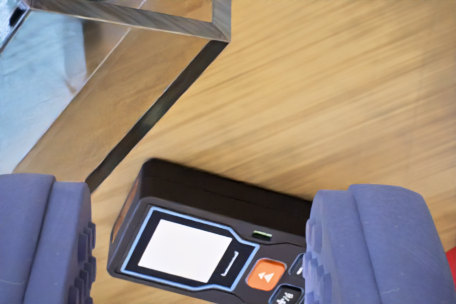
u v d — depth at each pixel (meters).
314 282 0.101
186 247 0.412
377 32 0.369
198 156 0.409
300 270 0.419
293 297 0.430
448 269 0.094
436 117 0.395
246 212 0.406
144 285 0.461
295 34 0.369
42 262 0.091
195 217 0.400
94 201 0.426
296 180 0.418
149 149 0.406
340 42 0.372
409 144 0.405
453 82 0.384
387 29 0.368
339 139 0.403
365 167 0.413
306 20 0.365
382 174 0.415
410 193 0.104
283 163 0.411
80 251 0.096
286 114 0.394
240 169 0.414
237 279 0.424
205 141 0.404
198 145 0.405
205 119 0.396
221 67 0.379
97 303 0.470
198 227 0.405
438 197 0.424
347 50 0.374
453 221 0.434
